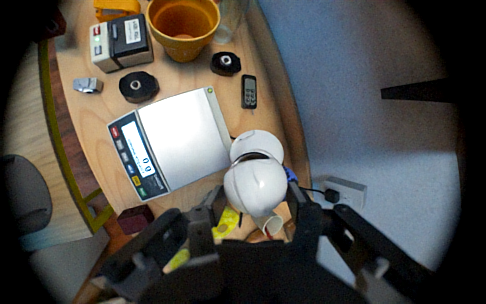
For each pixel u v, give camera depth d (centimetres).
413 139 14.0
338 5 15.1
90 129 24.6
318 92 29.0
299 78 32.1
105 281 87.6
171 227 7.5
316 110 31.9
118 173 28.5
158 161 26.7
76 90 20.8
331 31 19.0
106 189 27.5
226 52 31.6
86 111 23.6
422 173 13.6
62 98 71.3
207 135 29.8
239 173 10.2
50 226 20.9
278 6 25.1
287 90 35.4
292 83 35.1
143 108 24.2
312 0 18.1
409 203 16.3
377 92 17.2
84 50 20.6
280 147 15.9
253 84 36.6
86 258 60.7
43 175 19.9
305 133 38.7
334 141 30.3
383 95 15.5
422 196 13.9
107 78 24.5
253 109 38.5
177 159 28.1
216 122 31.8
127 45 20.1
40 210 18.7
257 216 10.3
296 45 27.7
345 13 15.0
